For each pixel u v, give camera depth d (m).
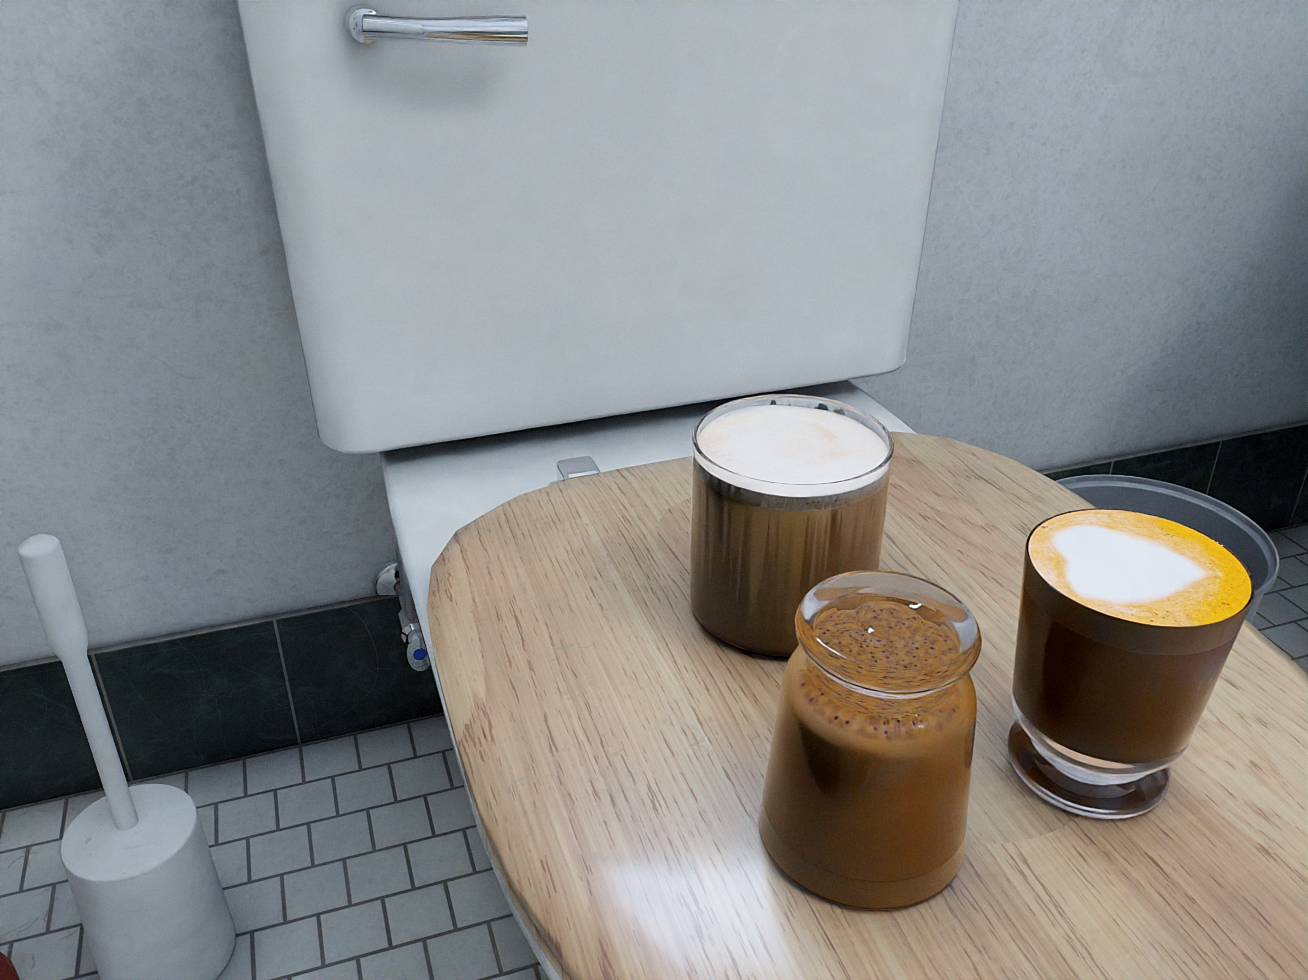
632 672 0.502
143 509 0.940
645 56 0.682
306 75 0.626
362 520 1.011
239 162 0.837
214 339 0.893
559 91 0.675
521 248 0.715
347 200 0.666
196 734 1.050
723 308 0.784
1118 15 1.017
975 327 1.131
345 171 0.658
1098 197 1.104
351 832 0.997
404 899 0.934
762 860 0.409
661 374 0.794
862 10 0.712
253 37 0.620
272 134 0.647
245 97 0.818
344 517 1.003
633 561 0.578
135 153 0.812
